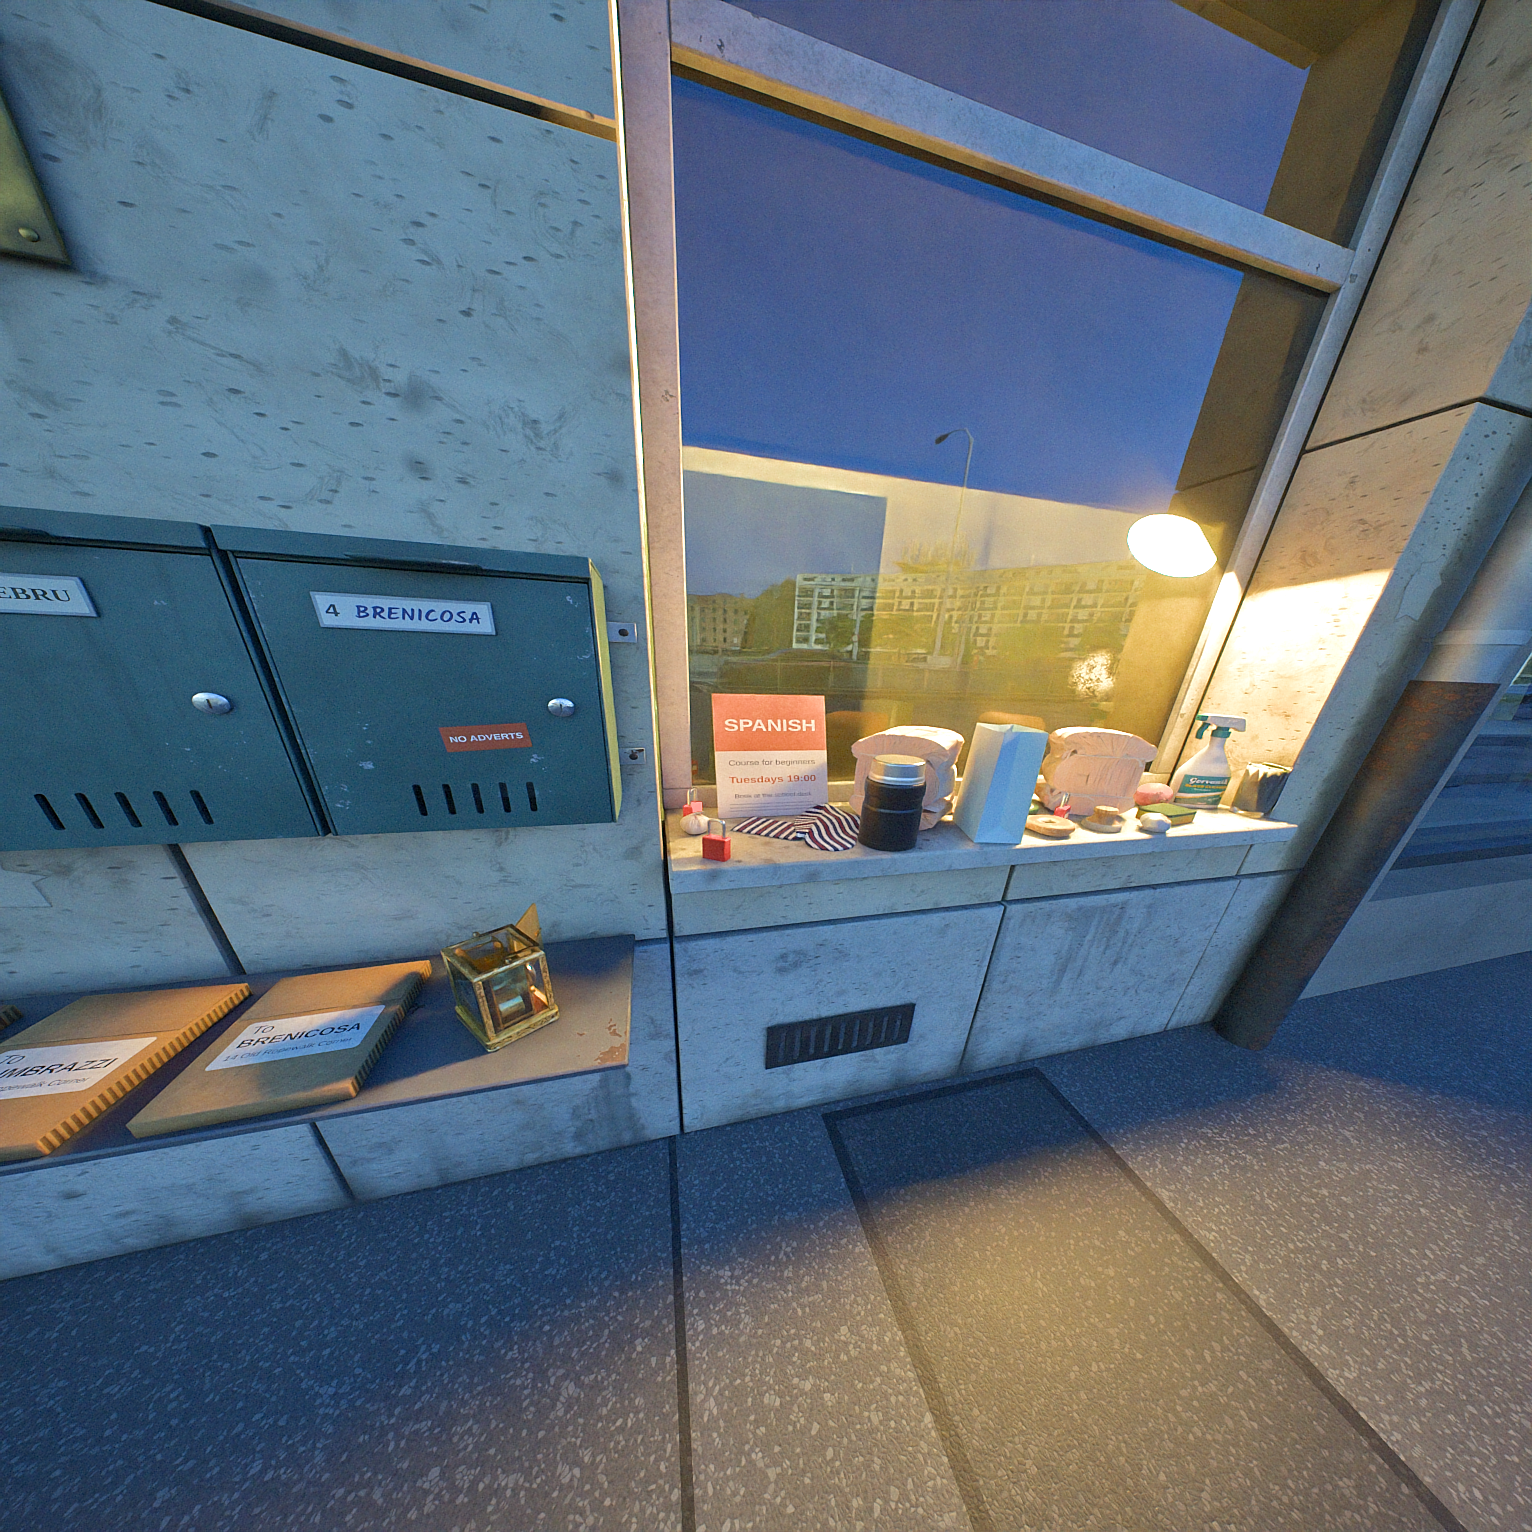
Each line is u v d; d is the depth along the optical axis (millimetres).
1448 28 759
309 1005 558
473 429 490
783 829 864
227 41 367
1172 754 1253
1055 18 694
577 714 509
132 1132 420
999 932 1000
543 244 451
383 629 435
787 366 778
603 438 520
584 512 542
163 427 437
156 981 627
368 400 463
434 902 679
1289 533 1022
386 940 684
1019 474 939
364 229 420
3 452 420
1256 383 986
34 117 359
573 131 428
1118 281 849
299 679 436
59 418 420
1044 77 717
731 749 915
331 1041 511
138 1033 510
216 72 371
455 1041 541
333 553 402
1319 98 815
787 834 840
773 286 734
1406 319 851
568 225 450
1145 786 1098
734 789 920
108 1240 751
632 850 724
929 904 927
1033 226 786
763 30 582
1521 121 731
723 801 915
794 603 1804
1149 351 909
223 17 367
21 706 397
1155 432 974
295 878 620
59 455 428
